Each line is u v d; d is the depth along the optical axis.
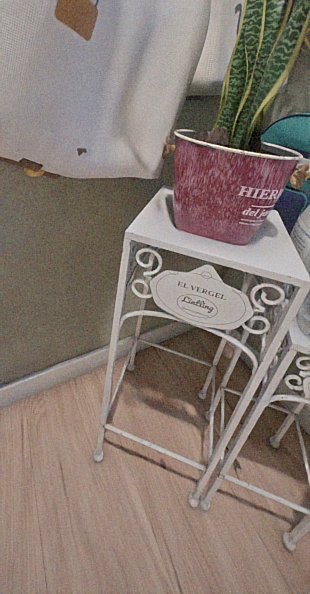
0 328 0.561
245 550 0.500
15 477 0.543
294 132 0.512
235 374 0.832
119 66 0.283
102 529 0.497
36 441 0.603
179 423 0.681
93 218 0.557
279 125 0.544
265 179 0.292
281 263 0.325
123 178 0.551
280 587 0.467
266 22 0.290
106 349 0.765
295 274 0.307
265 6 0.283
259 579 0.471
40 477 0.549
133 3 0.259
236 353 0.588
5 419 0.632
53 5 0.189
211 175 0.302
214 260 0.320
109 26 0.242
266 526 0.534
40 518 0.498
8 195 0.450
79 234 0.557
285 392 0.754
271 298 0.409
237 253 0.331
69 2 0.191
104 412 0.511
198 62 0.347
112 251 0.625
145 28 0.281
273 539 0.519
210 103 0.579
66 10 0.193
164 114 0.337
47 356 0.670
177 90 0.331
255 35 0.295
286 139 0.528
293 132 0.513
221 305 0.343
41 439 0.607
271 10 0.285
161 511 0.531
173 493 0.558
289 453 0.657
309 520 0.466
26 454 0.579
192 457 0.619
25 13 0.190
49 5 0.188
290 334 0.349
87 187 0.518
